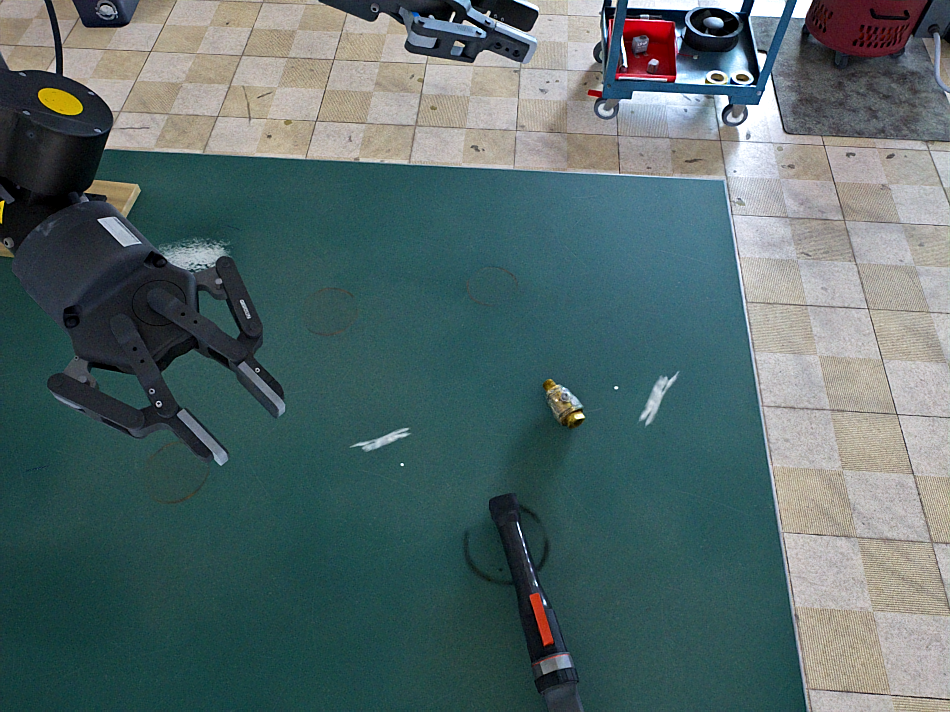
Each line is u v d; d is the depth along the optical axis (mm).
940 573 1544
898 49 2392
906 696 1416
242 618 713
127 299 470
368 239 978
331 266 953
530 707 670
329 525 764
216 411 837
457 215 1002
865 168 2205
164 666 689
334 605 720
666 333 896
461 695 676
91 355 454
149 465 800
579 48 2523
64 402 453
